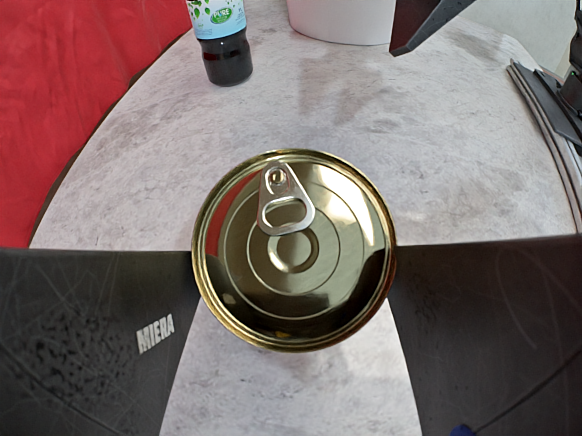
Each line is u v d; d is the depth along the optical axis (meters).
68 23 0.211
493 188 0.231
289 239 0.090
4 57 0.144
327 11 0.328
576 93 0.212
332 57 0.354
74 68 0.254
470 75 0.336
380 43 0.372
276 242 0.090
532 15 1.498
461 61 0.358
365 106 0.294
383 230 0.088
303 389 0.165
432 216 0.221
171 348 0.069
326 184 0.092
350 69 0.336
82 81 0.276
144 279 0.060
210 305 0.085
